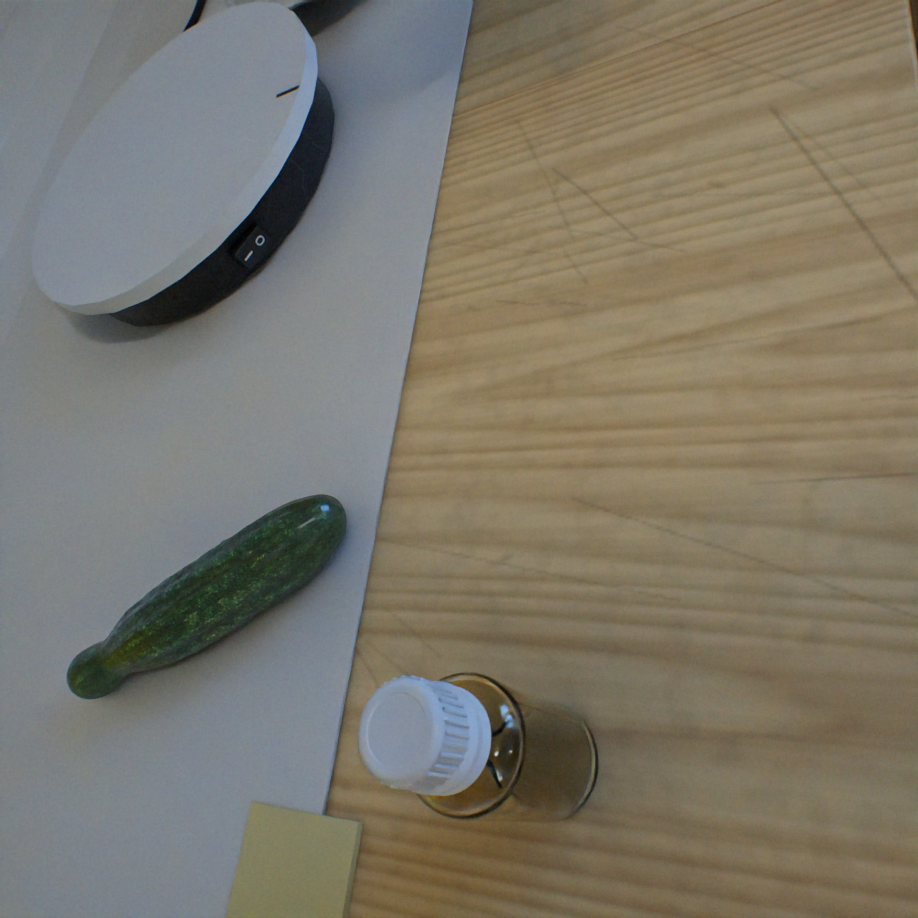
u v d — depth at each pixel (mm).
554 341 271
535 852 204
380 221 345
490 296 295
